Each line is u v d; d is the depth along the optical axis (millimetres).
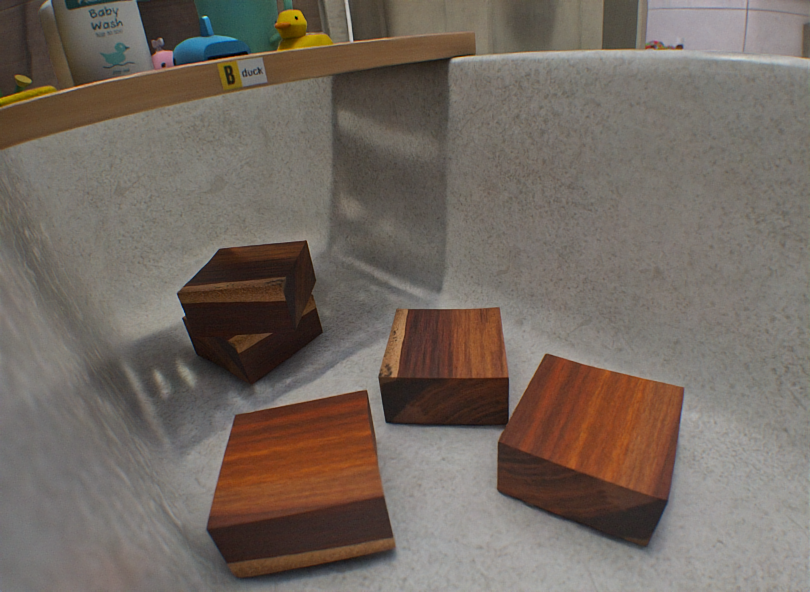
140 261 900
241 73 431
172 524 352
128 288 870
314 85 842
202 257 990
